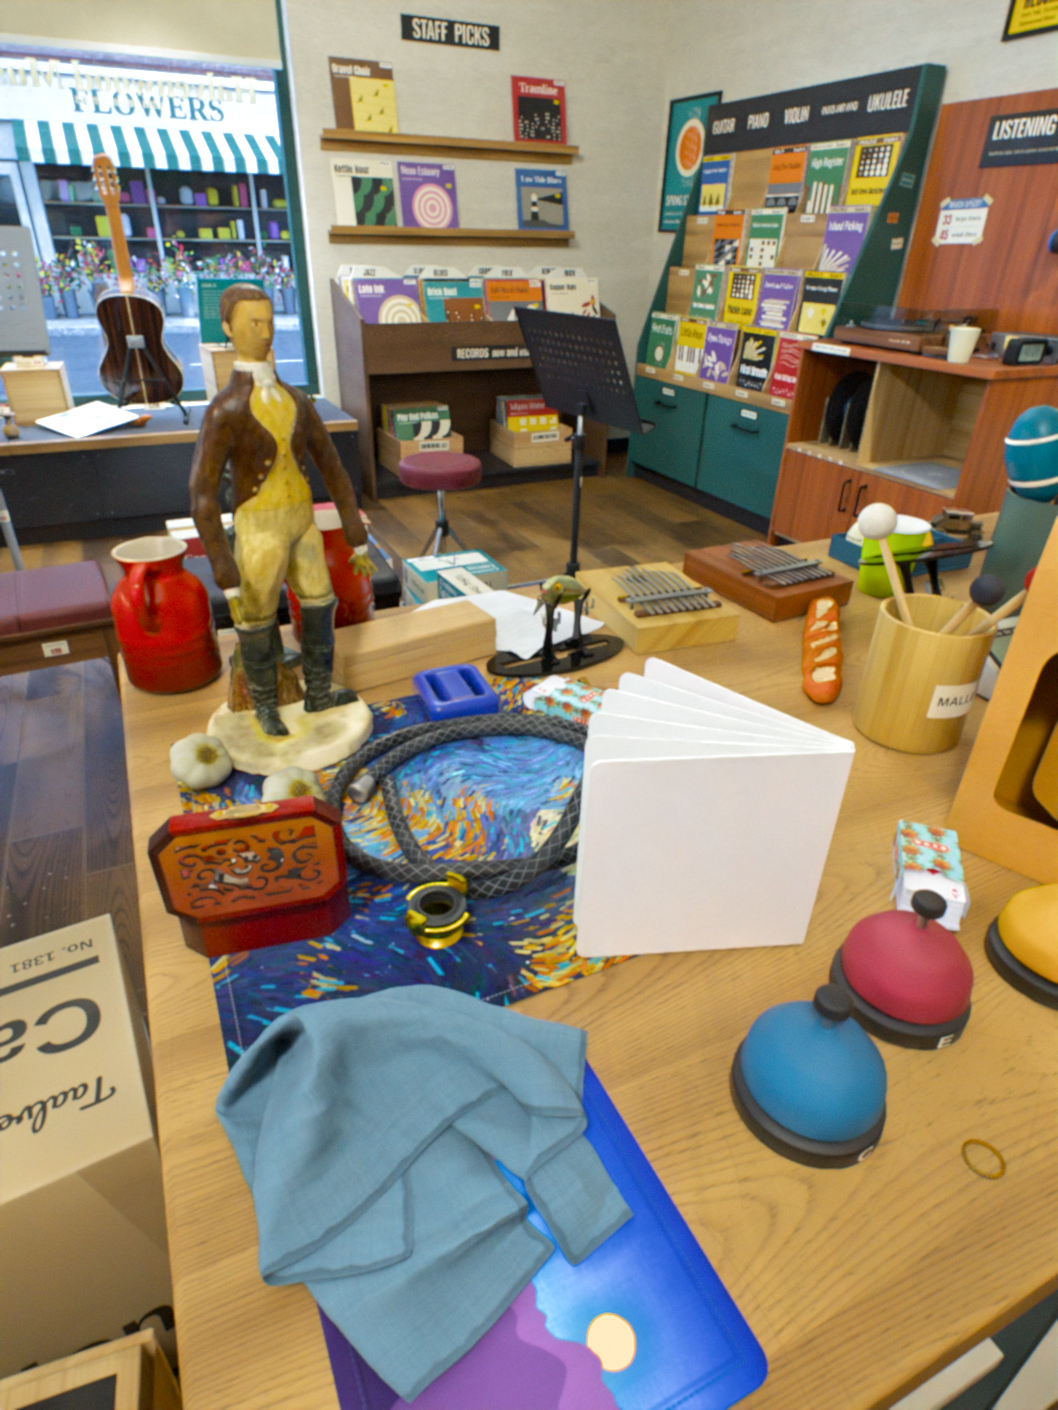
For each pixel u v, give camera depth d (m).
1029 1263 0.372
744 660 0.902
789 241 3.709
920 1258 0.373
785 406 3.619
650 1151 0.414
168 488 3.750
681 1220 0.383
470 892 0.551
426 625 0.860
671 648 0.919
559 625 0.973
